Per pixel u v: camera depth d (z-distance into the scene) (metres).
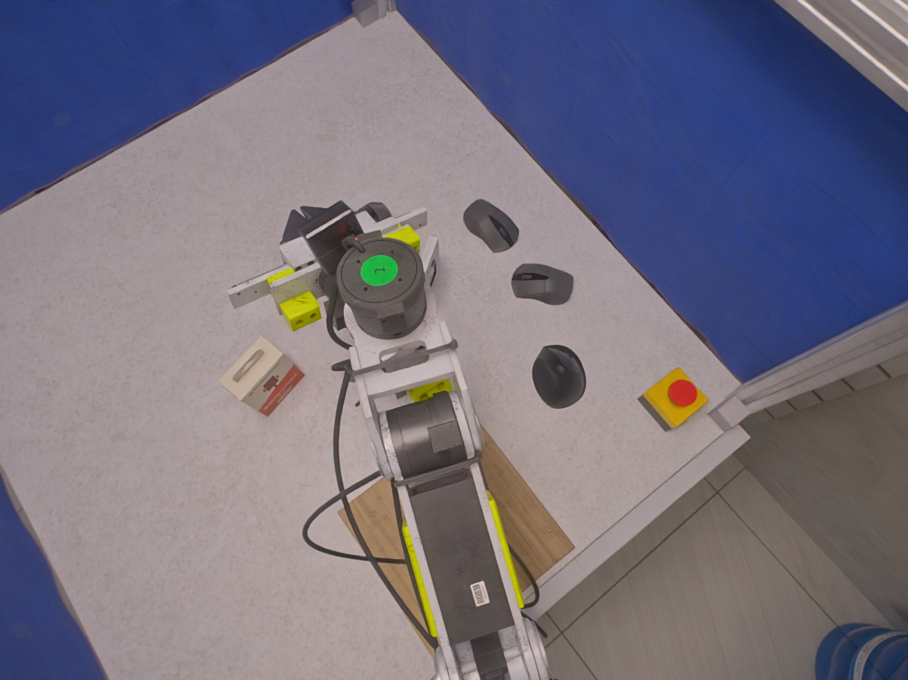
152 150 1.101
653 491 0.912
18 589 0.797
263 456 0.927
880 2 0.448
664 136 0.774
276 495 0.909
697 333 1.476
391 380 0.426
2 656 0.701
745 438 0.938
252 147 1.104
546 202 1.067
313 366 0.973
